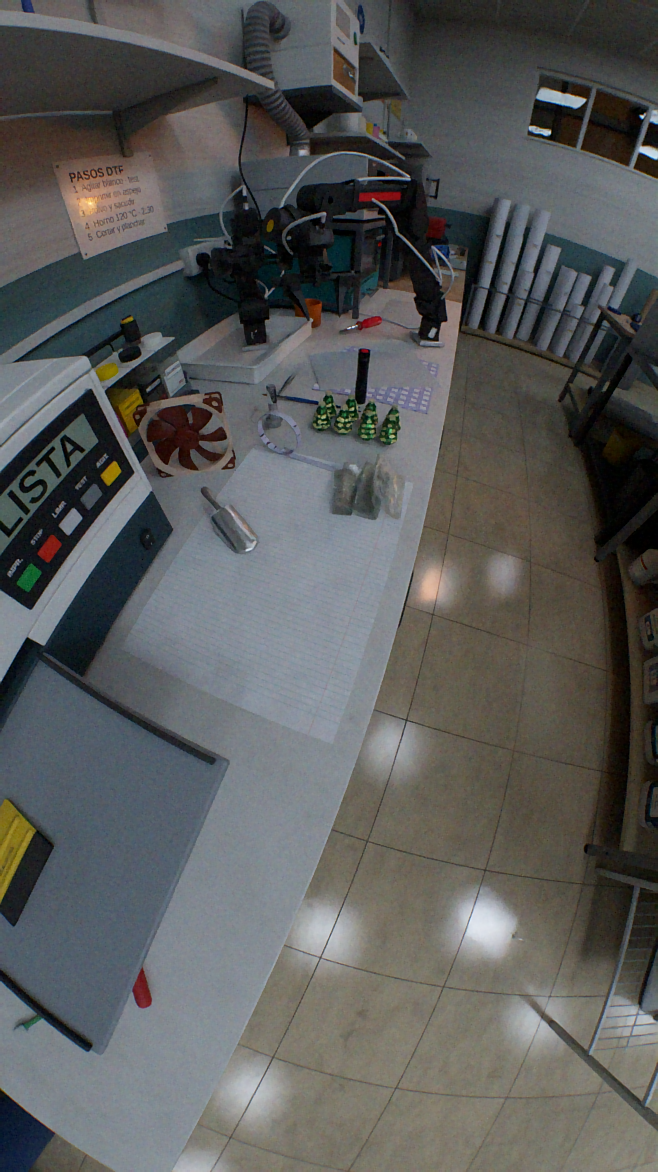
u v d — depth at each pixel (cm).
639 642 107.4
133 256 56.2
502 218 187.1
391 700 117.9
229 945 23.3
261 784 32.4
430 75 114.0
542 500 167.8
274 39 32.2
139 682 38.0
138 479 37.2
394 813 97.8
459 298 117.5
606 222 162.4
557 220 183.9
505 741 107.7
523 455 187.6
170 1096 12.4
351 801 100.5
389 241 100.1
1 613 23.9
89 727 25.9
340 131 73.6
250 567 46.0
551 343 279.0
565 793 95.2
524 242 216.0
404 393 68.2
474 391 226.3
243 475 55.2
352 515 50.3
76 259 44.7
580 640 125.9
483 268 233.7
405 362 76.6
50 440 23.8
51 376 22.3
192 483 54.7
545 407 221.5
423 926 76.9
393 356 78.3
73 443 26.2
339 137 74.3
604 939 63.4
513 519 160.3
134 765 24.5
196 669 38.9
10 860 18.5
